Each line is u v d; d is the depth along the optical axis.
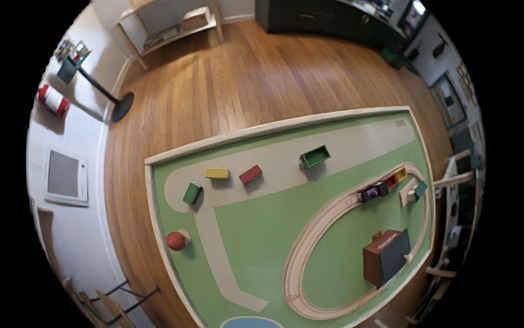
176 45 1.133
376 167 0.326
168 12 0.764
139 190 0.759
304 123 0.334
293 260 0.269
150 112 0.899
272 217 0.302
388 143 0.345
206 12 0.778
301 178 0.321
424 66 1.096
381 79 1.028
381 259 0.189
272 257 0.279
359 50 1.152
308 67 0.992
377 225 0.286
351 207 0.292
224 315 0.230
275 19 0.927
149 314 0.473
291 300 0.239
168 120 0.875
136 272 0.601
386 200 0.302
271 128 0.327
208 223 0.298
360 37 1.061
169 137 0.843
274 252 0.282
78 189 0.436
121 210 0.718
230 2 0.922
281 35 1.126
